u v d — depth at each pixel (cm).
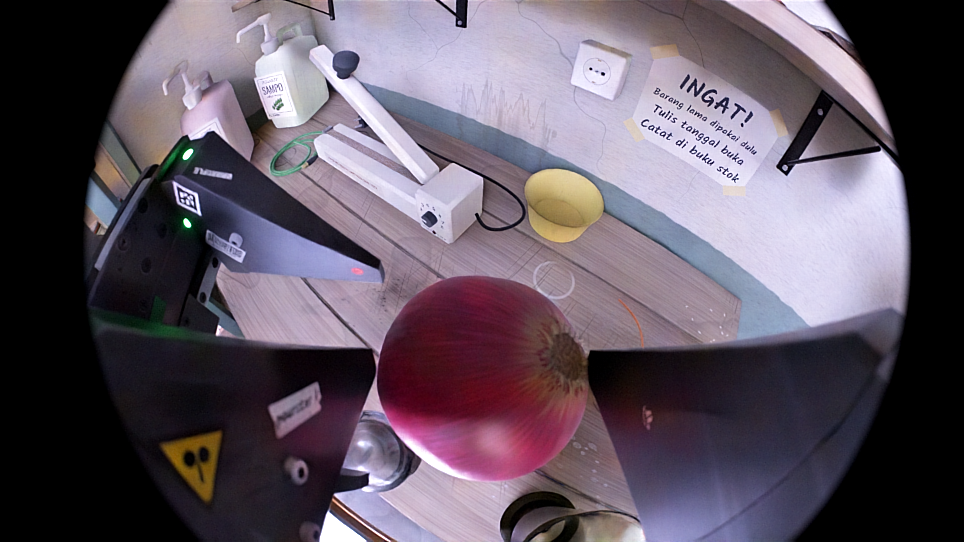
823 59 5.7
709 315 42.5
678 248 50.4
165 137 38.3
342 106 71.5
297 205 9.4
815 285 31.7
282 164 56.5
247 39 45.9
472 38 44.8
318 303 39.1
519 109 51.3
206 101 35.7
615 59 31.5
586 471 29.3
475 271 44.4
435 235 47.6
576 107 44.4
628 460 6.0
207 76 37.8
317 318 37.8
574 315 41.5
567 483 28.4
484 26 41.7
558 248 48.0
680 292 44.8
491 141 61.1
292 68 52.2
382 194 48.6
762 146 28.3
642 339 39.3
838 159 19.1
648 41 29.8
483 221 50.0
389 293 41.3
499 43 43.0
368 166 47.9
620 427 6.8
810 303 34.1
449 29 45.4
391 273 43.2
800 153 23.7
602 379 8.5
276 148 60.1
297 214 9.3
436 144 61.6
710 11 20.9
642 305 43.3
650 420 5.4
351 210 49.7
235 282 39.0
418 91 62.1
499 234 48.7
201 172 6.4
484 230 48.9
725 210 39.0
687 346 5.6
